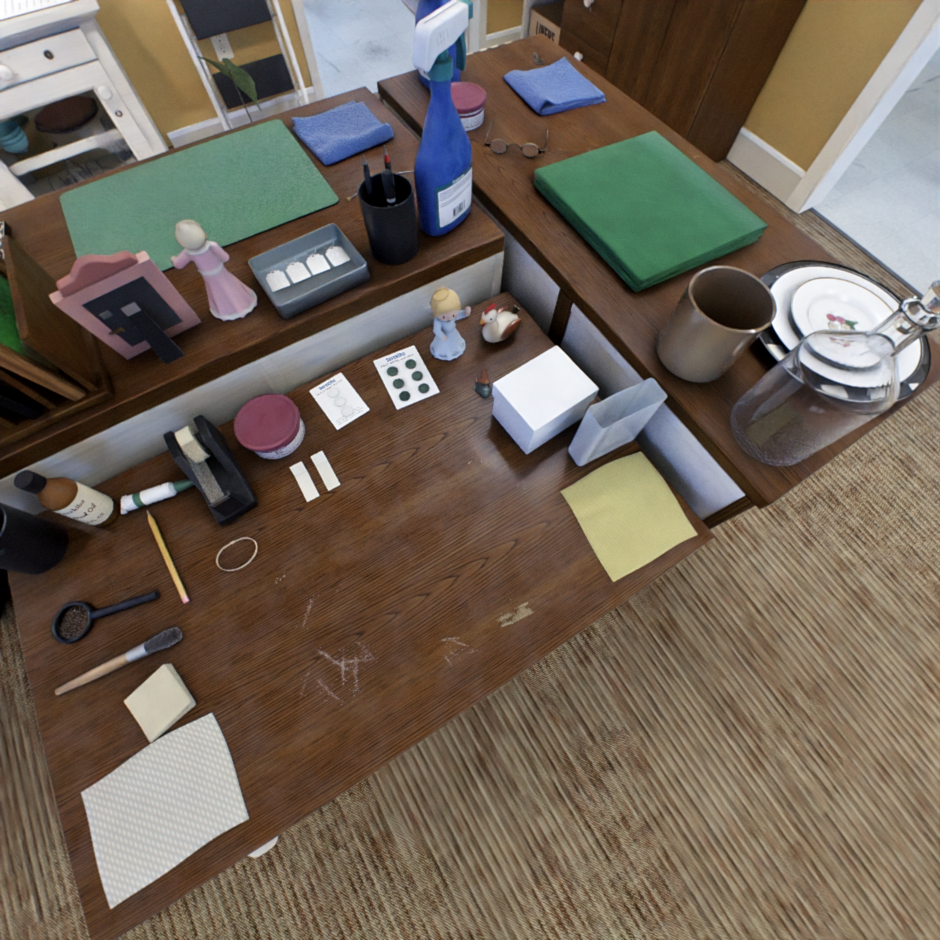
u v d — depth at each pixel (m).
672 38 1.704
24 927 0.980
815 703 1.200
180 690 0.532
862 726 1.176
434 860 1.055
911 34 1.401
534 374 0.634
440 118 0.578
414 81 0.910
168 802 0.494
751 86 1.824
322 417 0.699
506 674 0.555
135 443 0.665
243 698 0.540
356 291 0.673
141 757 0.511
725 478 0.592
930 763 1.139
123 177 0.776
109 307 0.529
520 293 0.835
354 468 0.665
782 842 1.072
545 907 1.020
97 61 1.364
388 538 0.623
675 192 0.730
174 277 0.682
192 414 0.681
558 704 1.197
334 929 0.998
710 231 0.693
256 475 0.658
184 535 0.621
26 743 1.135
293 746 0.520
